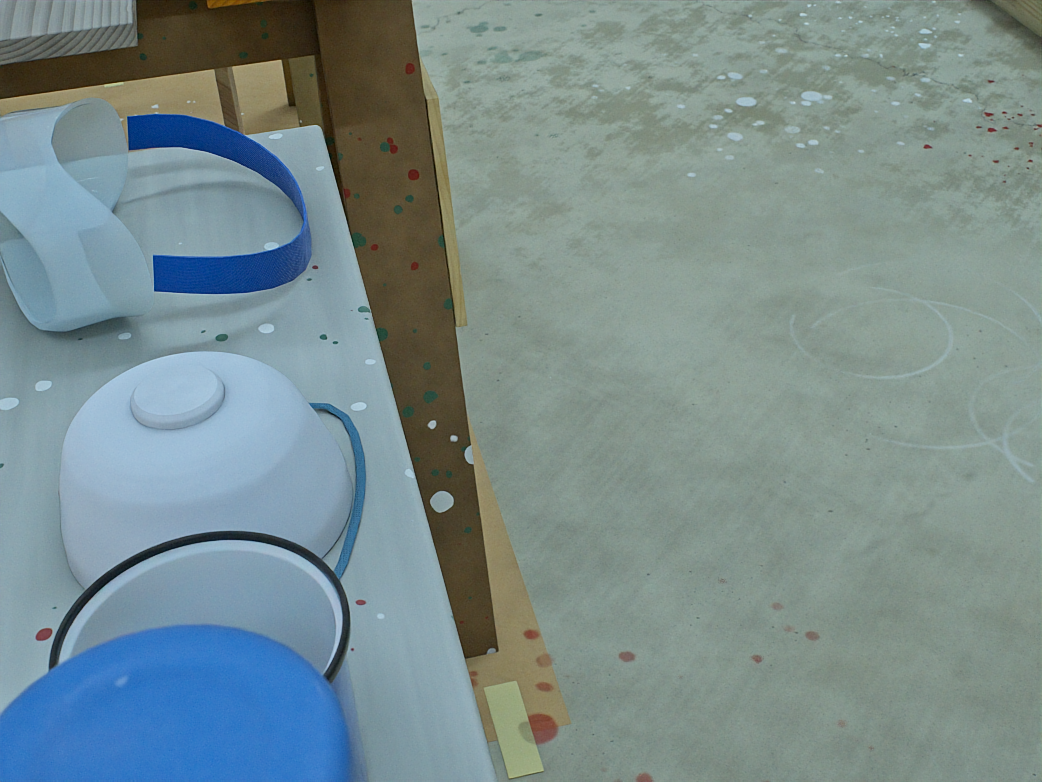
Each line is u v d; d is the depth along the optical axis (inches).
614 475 67.47
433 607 20.30
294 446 20.71
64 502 20.72
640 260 82.85
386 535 21.57
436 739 18.39
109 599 16.68
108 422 20.60
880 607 59.77
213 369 21.49
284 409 20.96
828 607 59.91
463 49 108.57
